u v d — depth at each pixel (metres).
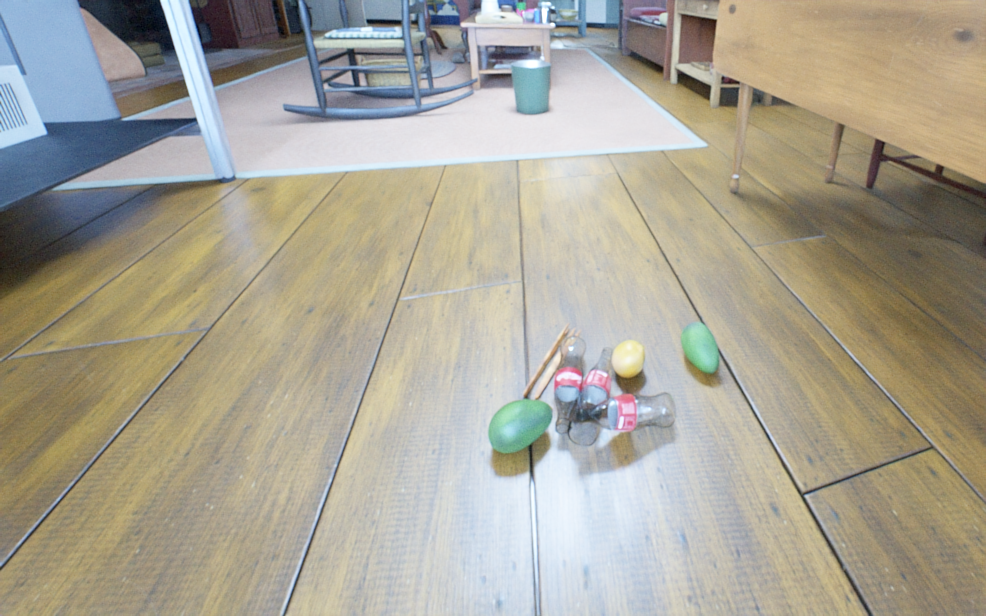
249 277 1.038
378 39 2.154
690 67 3.376
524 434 0.657
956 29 0.702
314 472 0.637
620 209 1.449
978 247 1.327
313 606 0.501
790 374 0.843
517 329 0.921
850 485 0.654
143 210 1.301
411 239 1.222
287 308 0.946
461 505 0.605
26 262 1.051
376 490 0.618
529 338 0.899
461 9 4.074
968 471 0.682
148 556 0.537
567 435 0.707
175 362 0.804
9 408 0.706
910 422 0.764
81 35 1.921
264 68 3.337
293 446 0.670
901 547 0.582
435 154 1.819
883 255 1.259
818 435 0.727
